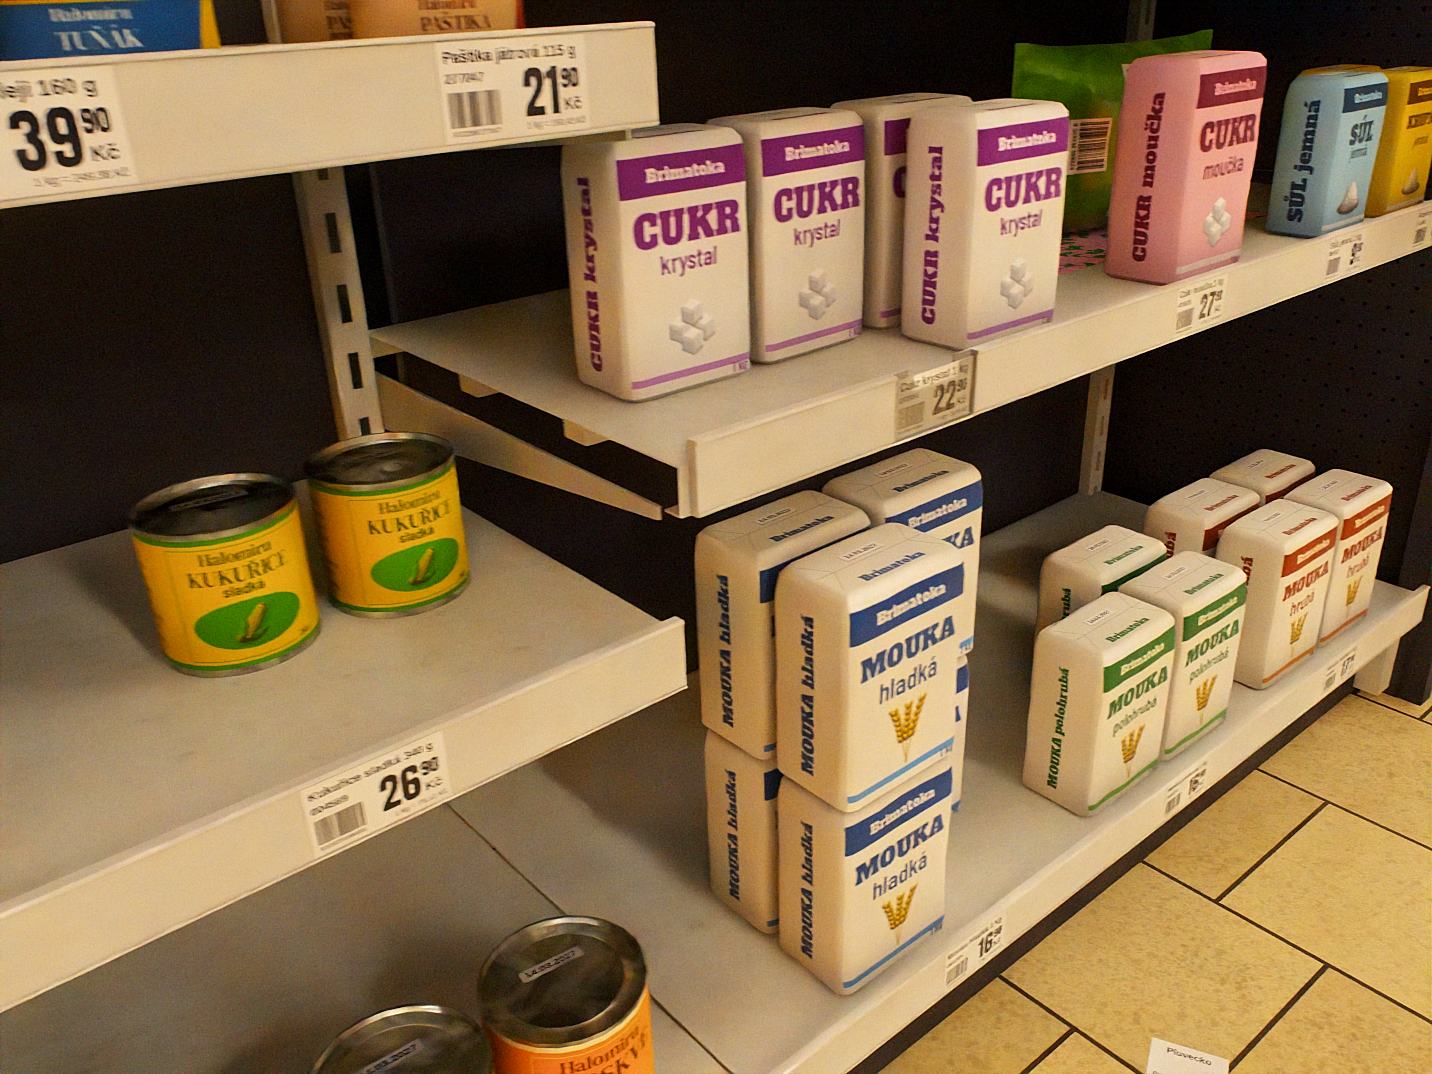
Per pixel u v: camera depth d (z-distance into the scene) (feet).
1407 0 3.989
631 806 3.427
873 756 2.521
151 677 2.119
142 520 2.085
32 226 2.408
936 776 2.713
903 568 2.442
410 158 2.873
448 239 3.001
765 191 2.404
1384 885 3.697
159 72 1.340
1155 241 3.043
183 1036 2.724
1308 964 3.418
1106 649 3.128
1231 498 3.968
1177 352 5.009
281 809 1.734
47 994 2.851
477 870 3.201
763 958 2.885
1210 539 3.852
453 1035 2.227
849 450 2.301
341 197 2.745
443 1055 2.189
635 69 1.736
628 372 2.329
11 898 1.613
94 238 2.487
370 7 1.626
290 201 2.722
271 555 2.082
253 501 2.147
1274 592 3.705
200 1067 2.645
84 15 1.355
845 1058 2.674
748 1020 2.716
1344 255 3.439
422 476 2.211
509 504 3.369
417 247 2.954
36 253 2.428
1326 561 3.852
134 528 2.027
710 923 2.996
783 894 2.811
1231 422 4.917
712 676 2.753
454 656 2.153
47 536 2.607
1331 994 3.317
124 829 1.738
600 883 3.140
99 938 1.614
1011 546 4.870
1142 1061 3.136
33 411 2.513
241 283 2.708
